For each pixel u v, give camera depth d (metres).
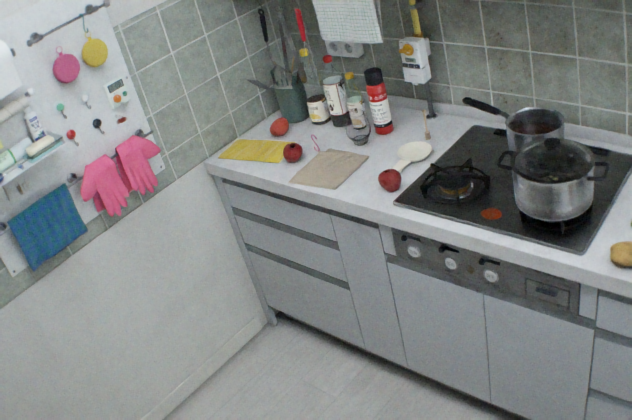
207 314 2.556
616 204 1.589
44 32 1.770
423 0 2.031
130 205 2.170
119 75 2.010
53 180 1.914
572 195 1.466
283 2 2.475
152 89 2.131
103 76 1.966
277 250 2.406
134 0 1.989
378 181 1.965
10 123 1.758
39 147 1.739
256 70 2.466
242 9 2.341
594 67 1.743
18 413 1.967
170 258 2.354
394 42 2.221
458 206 1.739
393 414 2.254
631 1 1.537
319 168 2.109
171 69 2.170
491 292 1.745
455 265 1.759
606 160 1.753
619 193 1.615
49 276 1.981
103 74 1.964
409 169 1.981
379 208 1.841
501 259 1.605
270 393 2.480
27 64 1.755
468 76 2.089
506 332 1.780
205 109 2.324
